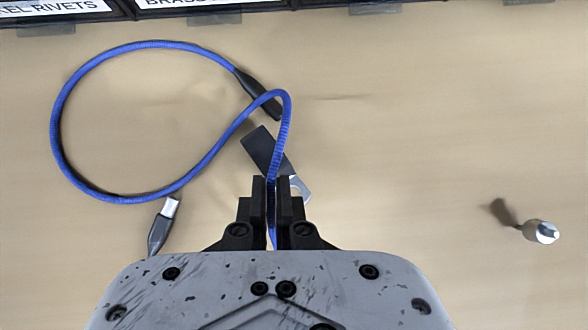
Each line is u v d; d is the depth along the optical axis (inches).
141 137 9.35
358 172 9.57
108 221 9.19
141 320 3.27
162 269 3.86
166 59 9.49
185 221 9.28
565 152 9.87
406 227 9.55
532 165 9.81
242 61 9.58
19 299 8.98
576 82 10.00
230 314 3.34
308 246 5.07
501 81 9.90
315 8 9.63
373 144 9.63
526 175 9.78
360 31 9.78
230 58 9.57
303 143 9.54
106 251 9.15
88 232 9.15
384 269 3.92
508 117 9.85
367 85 9.71
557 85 9.97
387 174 9.60
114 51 9.24
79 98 9.33
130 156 9.31
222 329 3.15
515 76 9.92
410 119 9.72
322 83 9.65
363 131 9.64
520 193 9.75
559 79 9.98
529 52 9.98
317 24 9.74
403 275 3.86
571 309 9.64
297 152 9.52
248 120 9.50
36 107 9.26
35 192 9.14
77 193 9.19
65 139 9.25
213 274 3.78
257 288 3.57
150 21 9.53
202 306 3.39
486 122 9.81
